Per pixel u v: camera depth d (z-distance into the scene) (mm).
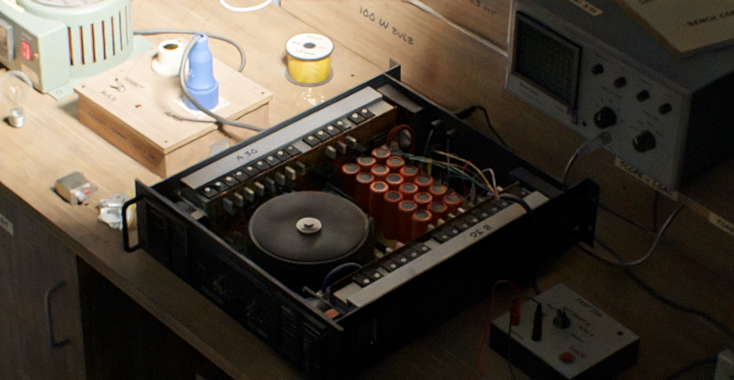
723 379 2994
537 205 3316
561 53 2830
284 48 3919
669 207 3403
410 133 3525
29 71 3775
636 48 2765
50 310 3621
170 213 3279
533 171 3393
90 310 3633
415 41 3748
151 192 3303
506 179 3457
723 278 3374
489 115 3671
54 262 3616
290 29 3974
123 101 3626
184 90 3504
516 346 3163
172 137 3539
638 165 2801
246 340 3231
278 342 3180
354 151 3512
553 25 2822
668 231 3429
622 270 3387
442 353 3213
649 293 3340
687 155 2750
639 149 2754
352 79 3835
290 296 3103
